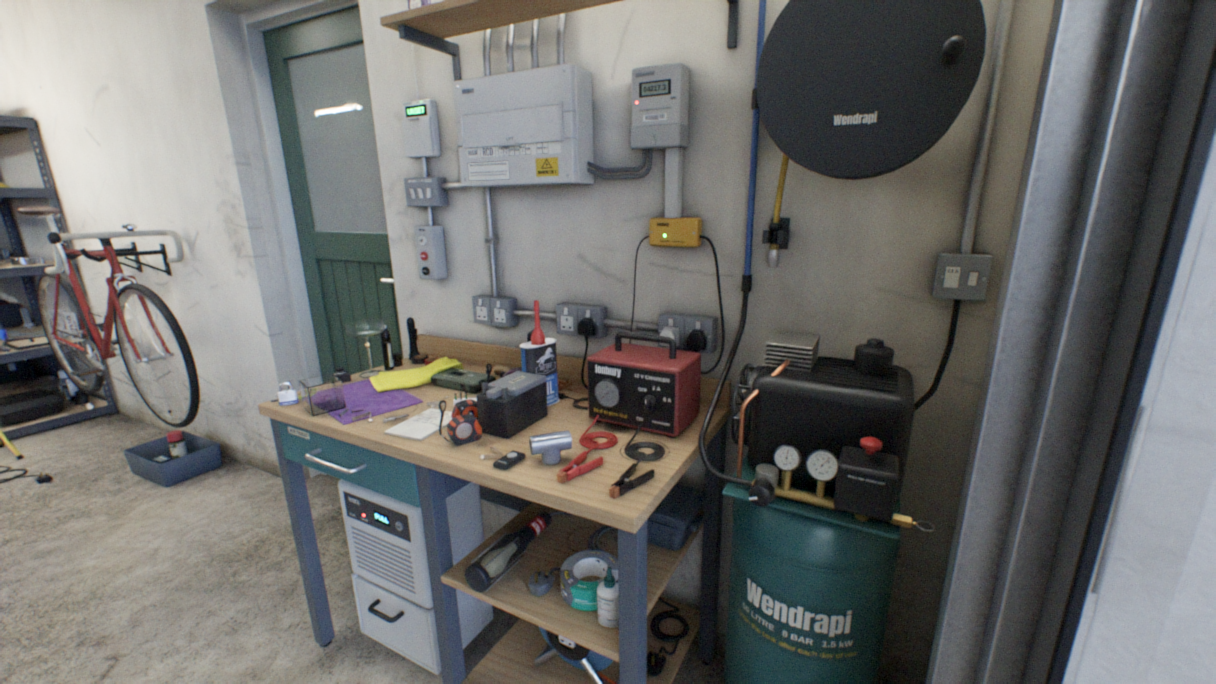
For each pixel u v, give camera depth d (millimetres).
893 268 1071
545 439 1001
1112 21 463
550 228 1448
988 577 622
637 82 1173
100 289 3044
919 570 1193
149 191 2483
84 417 3210
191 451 2771
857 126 879
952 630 657
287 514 2231
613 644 982
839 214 1095
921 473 1141
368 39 1599
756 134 1112
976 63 786
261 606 1716
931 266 1038
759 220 1175
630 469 962
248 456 2642
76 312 3315
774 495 939
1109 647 514
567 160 1258
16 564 1927
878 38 836
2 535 2100
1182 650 487
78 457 2757
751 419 997
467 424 1096
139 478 2538
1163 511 469
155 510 2267
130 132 2434
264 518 2203
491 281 1564
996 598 607
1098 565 502
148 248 2630
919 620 1221
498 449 1080
